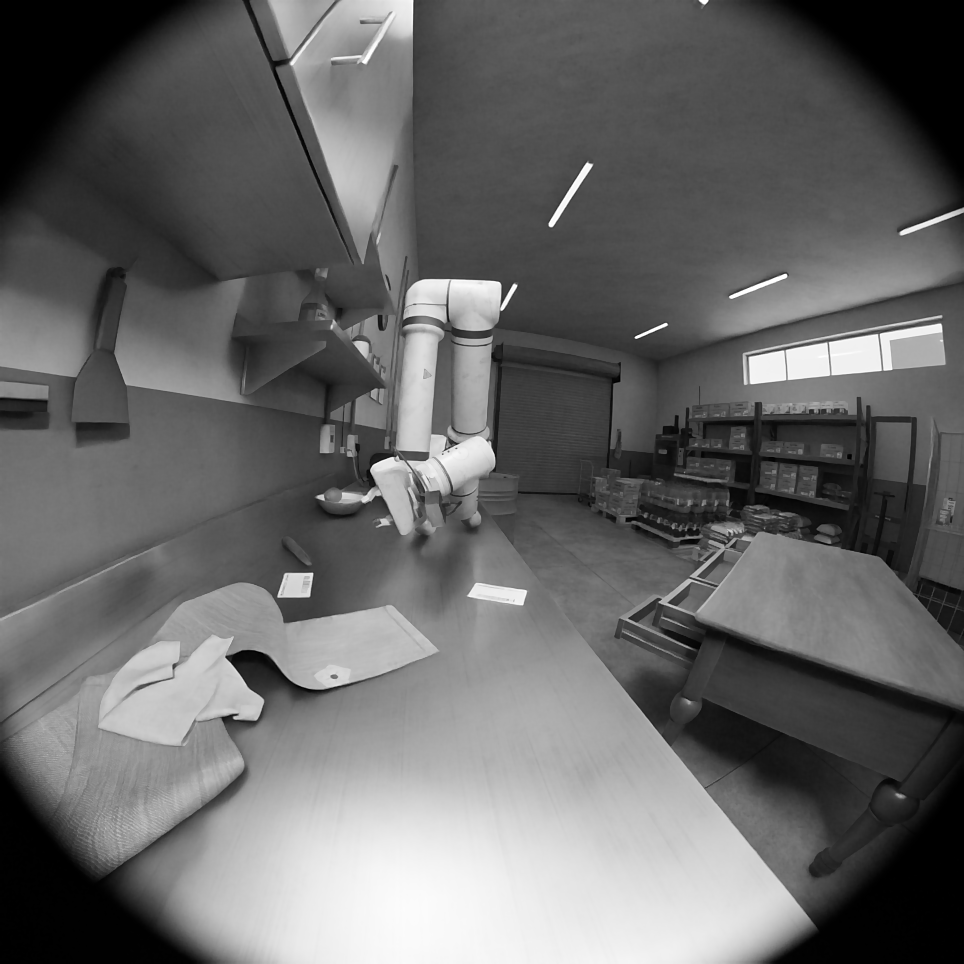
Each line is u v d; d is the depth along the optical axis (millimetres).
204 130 107
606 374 7308
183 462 407
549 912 64
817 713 337
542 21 583
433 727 238
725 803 478
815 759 462
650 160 1633
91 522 196
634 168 1796
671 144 1367
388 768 181
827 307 2548
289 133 152
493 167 2104
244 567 505
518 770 190
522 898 75
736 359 5040
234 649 247
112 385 209
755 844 292
